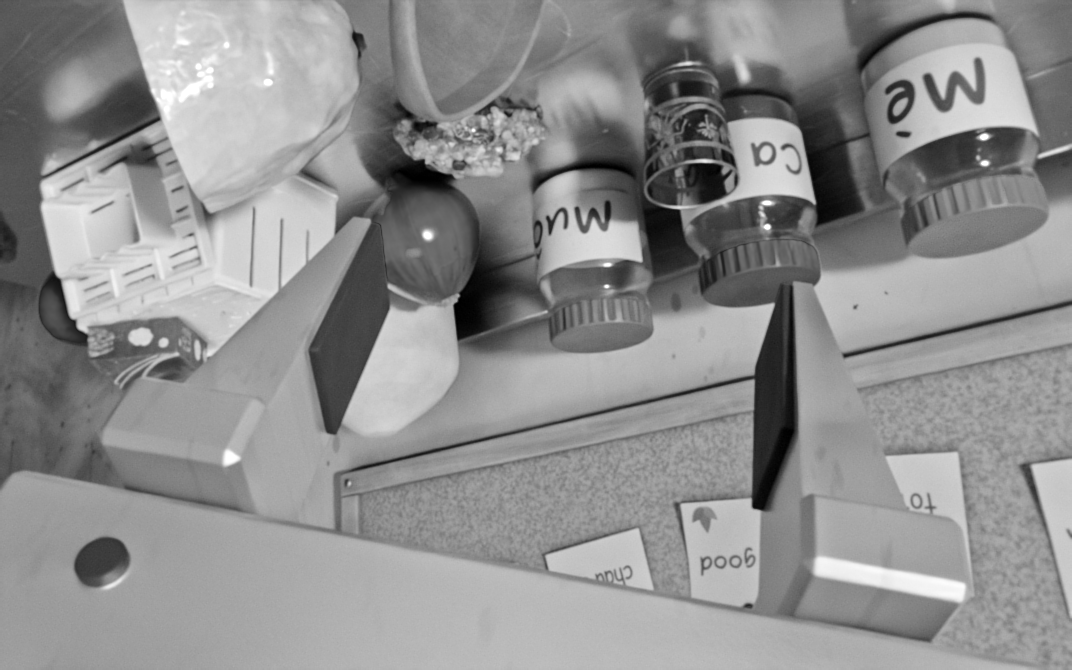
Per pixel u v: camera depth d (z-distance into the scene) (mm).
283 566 109
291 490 144
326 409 151
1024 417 481
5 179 531
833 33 459
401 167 555
